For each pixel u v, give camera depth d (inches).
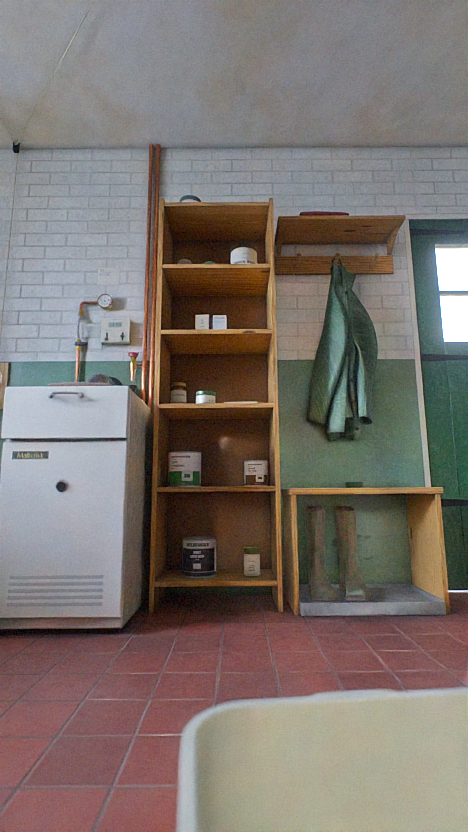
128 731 34.15
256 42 74.30
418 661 47.99
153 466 72.68
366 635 56.95
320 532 75.88
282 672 45.28
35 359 88.14
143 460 71.99
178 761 30.25
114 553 58.86
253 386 86.94
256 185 95.13
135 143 95.41
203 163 96.07
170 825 24.39
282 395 86.90
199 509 82.71
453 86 82.59
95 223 93.48
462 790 18.67
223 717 17.98
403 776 18.53
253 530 82.05
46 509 59.87
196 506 82.81
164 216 81.76
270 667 46.62
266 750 18.16
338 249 92.48
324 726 18.57
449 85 82.38
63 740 32.96
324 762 18.31
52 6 68.62
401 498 83.38
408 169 95.87
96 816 25.11
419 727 18.97
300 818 17.82
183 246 92.27
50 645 54.00
